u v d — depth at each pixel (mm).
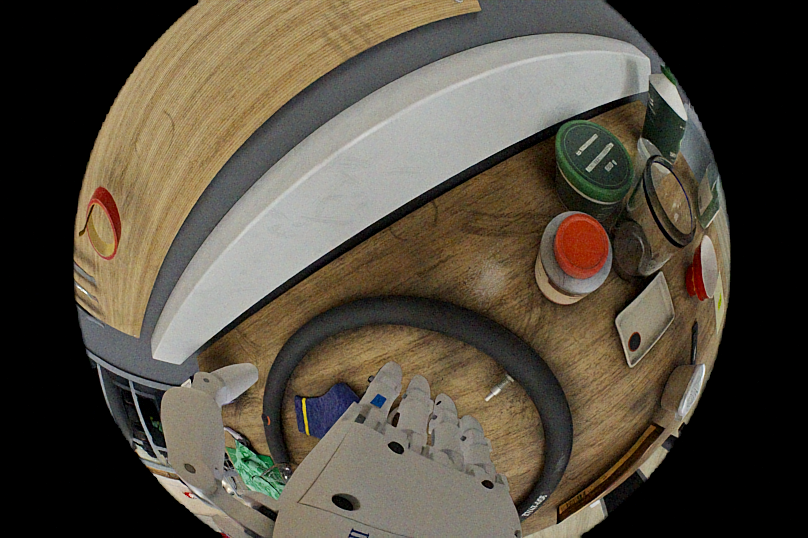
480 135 228
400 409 120
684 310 149
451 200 345
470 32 162
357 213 268
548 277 205
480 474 69
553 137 308
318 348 362
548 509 144
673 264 181
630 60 106
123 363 375
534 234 290
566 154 213
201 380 64
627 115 250
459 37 167
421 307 287
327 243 292
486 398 242
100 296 135
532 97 195
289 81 150
